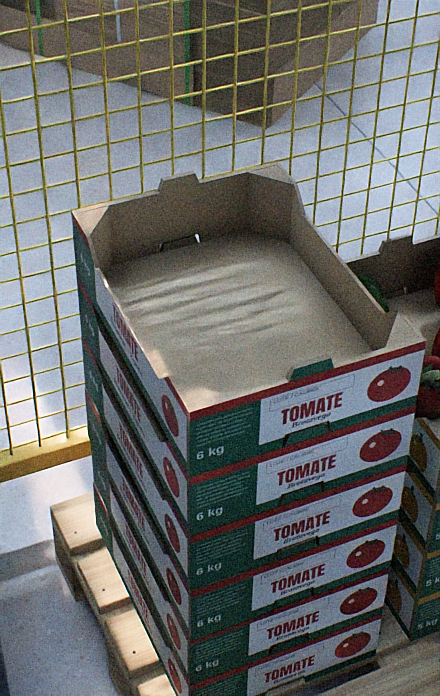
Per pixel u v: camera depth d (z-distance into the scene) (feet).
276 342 5.314
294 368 4.632
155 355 5.240
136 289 5.555
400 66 11.413
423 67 11.408
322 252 5.504
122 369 5.340
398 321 4.931
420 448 5.602
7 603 6.973
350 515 5.371
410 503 5.852
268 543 5.247
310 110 10.829
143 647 6.225
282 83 10.519
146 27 10.619
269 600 5.507
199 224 5.745
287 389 4.686
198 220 5.728
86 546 6.717
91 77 11.163
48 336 8.614
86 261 5.409
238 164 10.199
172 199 5.588
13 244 9.363
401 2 12.331
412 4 12.305
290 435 4.862
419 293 6.652
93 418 6.101
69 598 7.006
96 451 6.242
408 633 6.275
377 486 5.321
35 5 11.146
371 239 9.494
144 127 10.579
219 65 10.455
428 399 5.739
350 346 5.305
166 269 5.663
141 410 5.190
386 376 4.885
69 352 8.499
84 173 10.062
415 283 6.622
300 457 4.974
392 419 5.072
